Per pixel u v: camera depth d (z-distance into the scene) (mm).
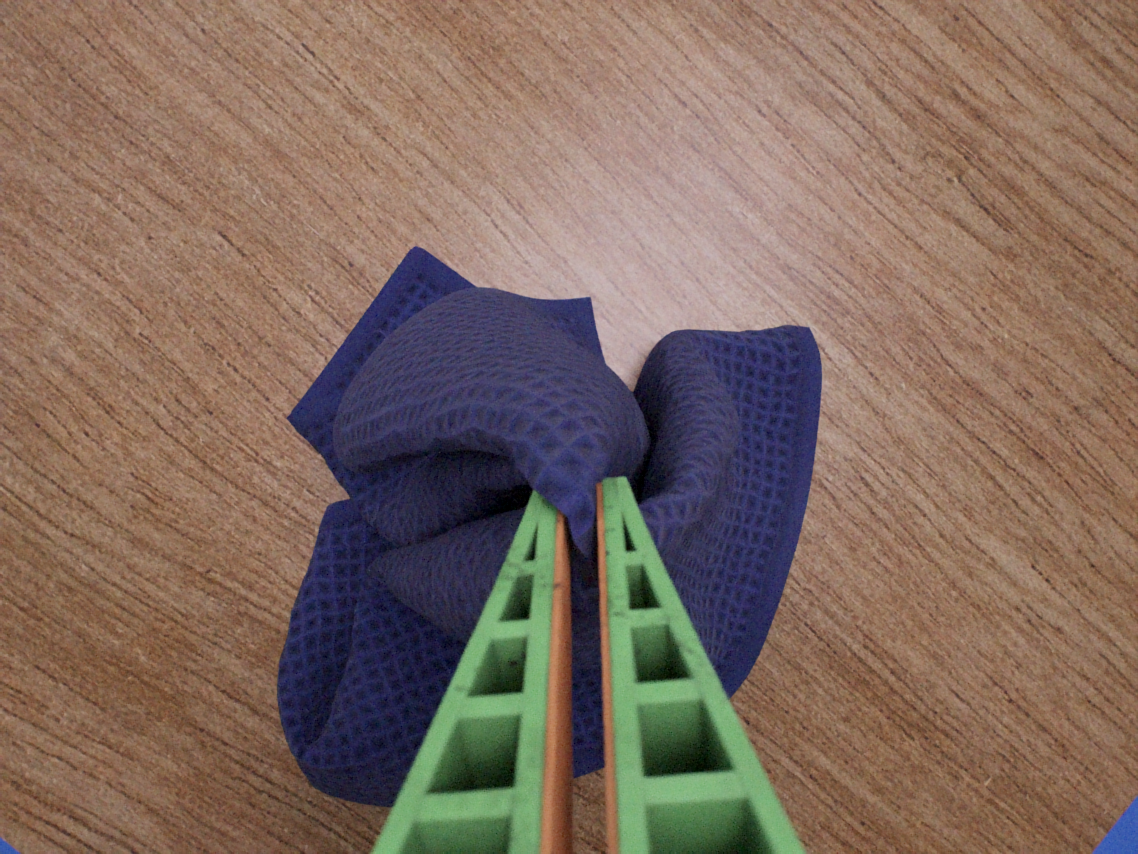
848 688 310
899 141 318
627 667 98
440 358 208
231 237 304
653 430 276
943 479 315
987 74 321
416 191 308
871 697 311
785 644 310
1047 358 318
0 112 301
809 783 309
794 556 311
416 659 288
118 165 303
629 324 311
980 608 314
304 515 302
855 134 317
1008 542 315
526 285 309
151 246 303
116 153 303
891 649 312
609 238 311
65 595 297
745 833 83
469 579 185
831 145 317
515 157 310
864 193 317
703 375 242
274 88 307
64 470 298
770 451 308
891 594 312
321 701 286
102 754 296
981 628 314
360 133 308
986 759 312
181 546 300
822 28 318
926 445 315
